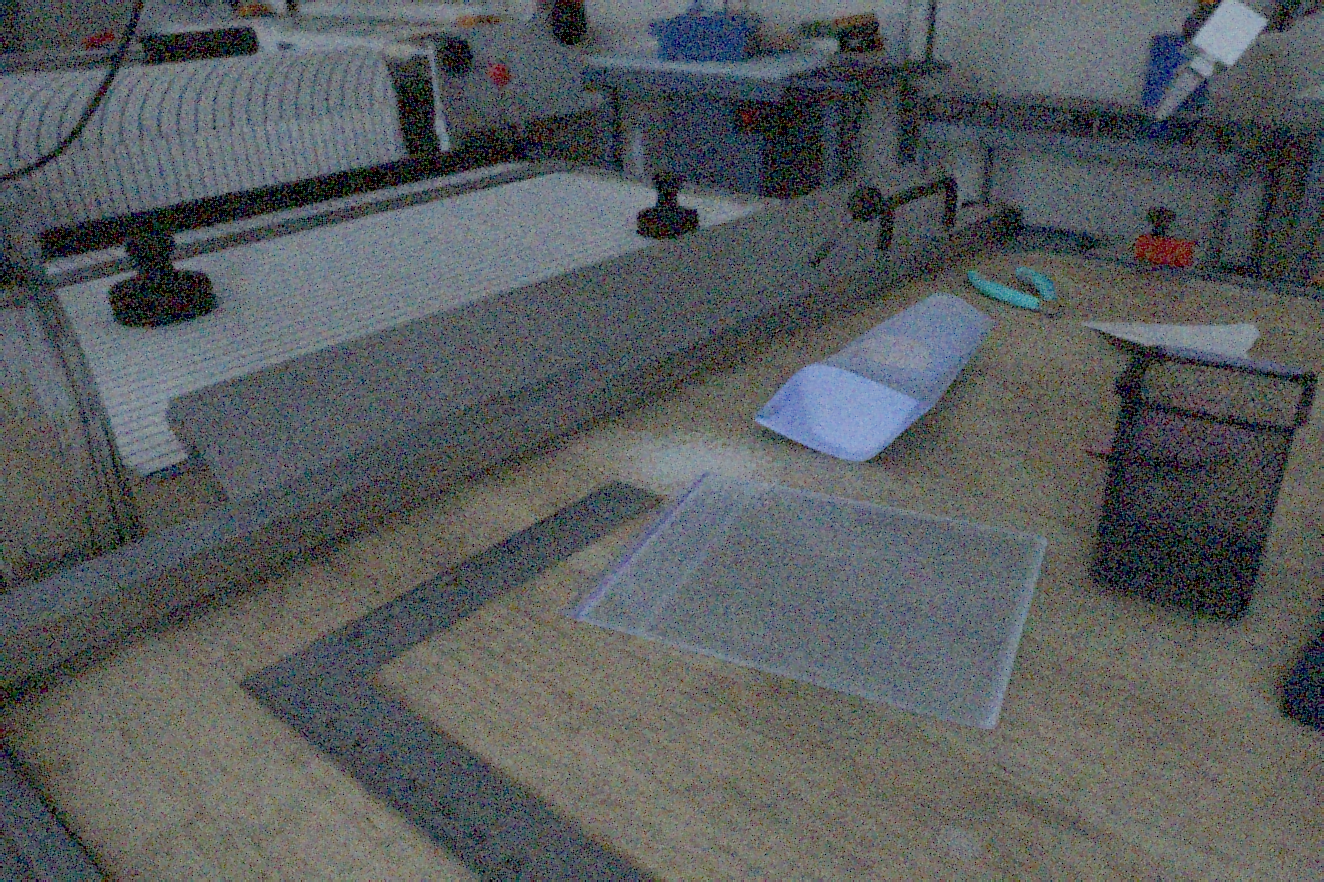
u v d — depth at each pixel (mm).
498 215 1245
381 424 632
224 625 522
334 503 566
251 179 1525
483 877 376
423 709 461
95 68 3894
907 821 397
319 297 978
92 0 4340
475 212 1262
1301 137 2247
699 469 658
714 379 791
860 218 859
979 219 1050
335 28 3353
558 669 484
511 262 1065
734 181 2841
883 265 932
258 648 504
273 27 3464
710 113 2817
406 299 965
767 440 694
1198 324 871
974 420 714
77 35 4334
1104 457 660
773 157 2797
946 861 379
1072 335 855
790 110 2532
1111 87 2470
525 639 505
